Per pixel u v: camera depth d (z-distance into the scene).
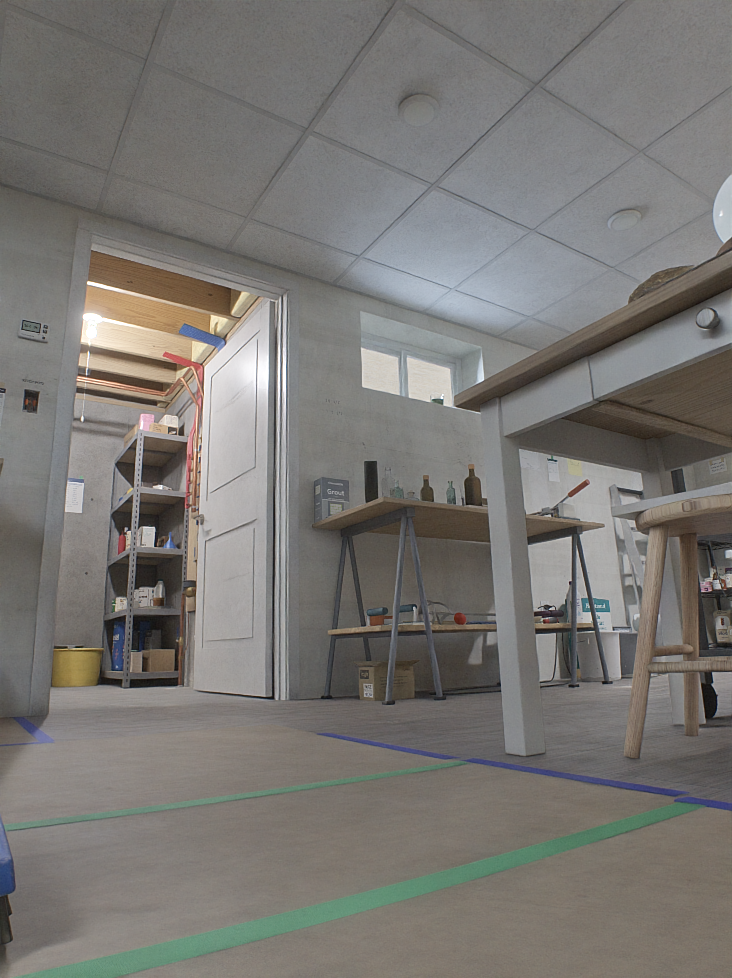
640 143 2.518
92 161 2.523
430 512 2.786
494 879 0.555
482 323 3.942
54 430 2.516
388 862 0.612
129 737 1.615
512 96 2.287
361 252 3.196
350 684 2.989
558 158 2.596
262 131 2.415
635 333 1.097
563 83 2.233
